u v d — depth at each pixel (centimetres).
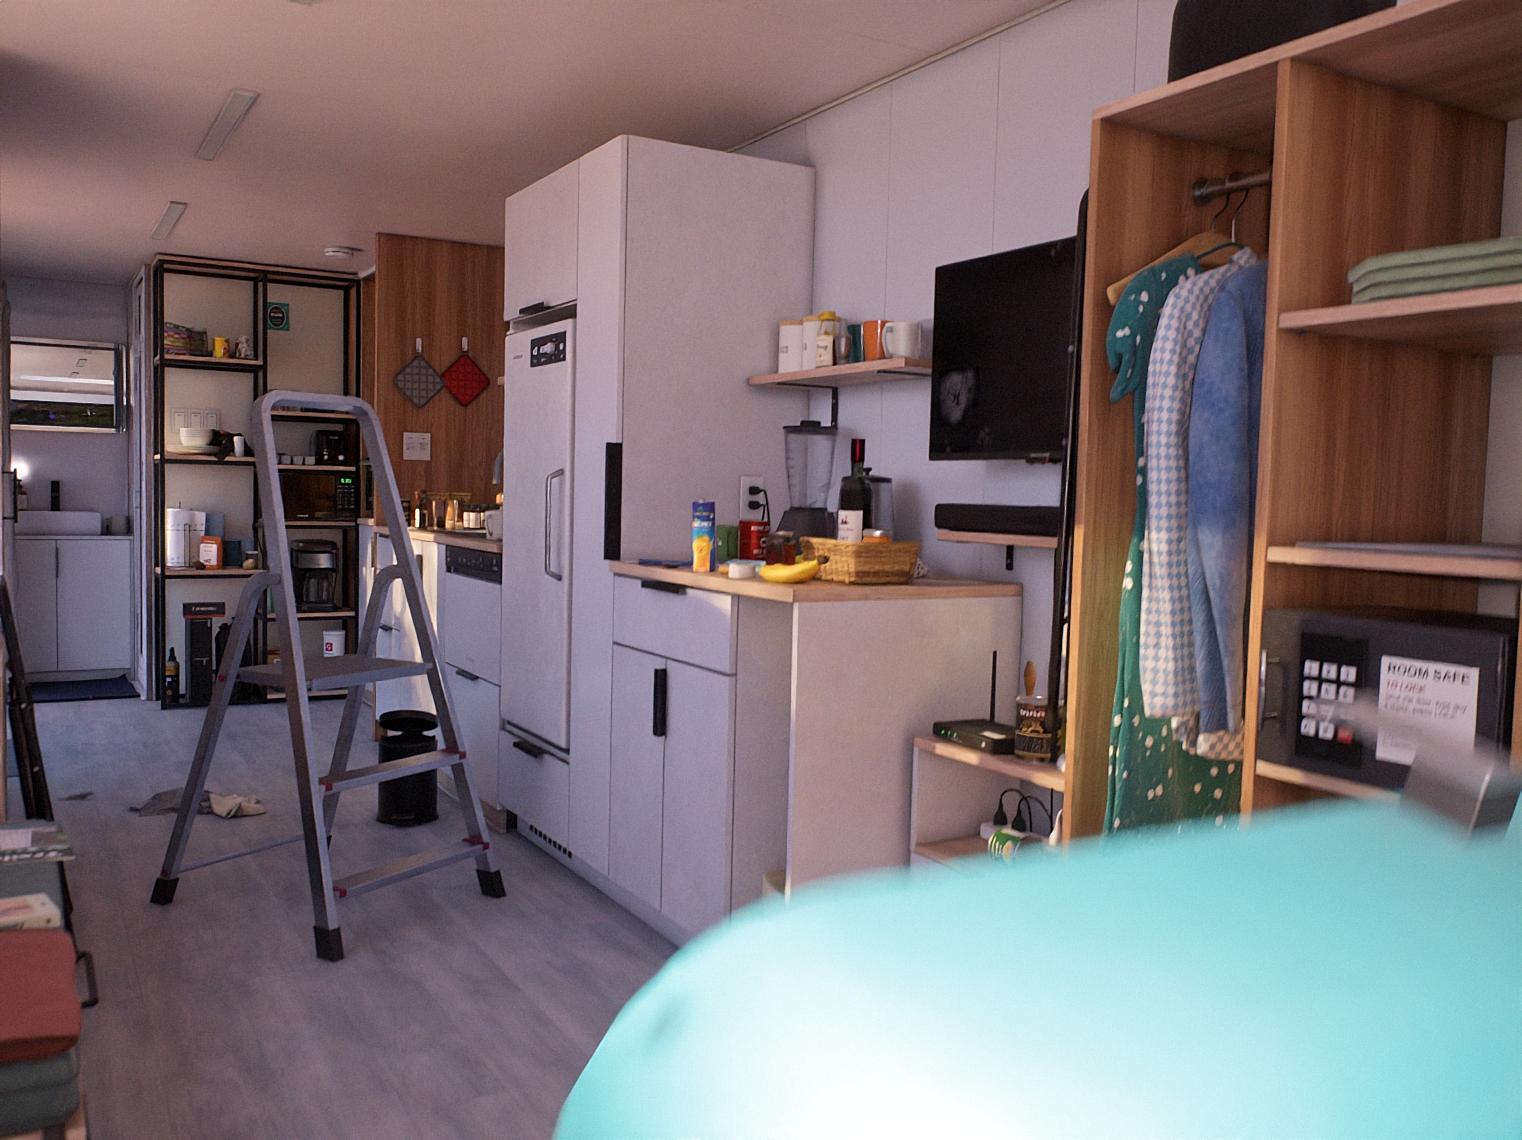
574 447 350.1
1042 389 249.8
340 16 285.4
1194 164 199.6
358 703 361.8
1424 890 28.6
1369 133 170.2
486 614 413.4
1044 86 270.2
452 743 344.8
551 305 360.5
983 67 287.1
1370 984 24.4
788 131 359.4
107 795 442.5
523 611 380.8
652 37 293.7
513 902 340.1
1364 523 175.4
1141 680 182.7
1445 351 182.0
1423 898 28.2
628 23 285.2
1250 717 167.4
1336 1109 21.3
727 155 333.2
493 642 407.6
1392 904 27.7
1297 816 31.6
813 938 23.2
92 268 644.1
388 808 414.3
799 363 334.8
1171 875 27.5
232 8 282.2
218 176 440.2
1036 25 272.1
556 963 297.4
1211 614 173.6
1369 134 170.2
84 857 370.3
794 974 22.3
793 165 343.5
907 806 265.4
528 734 387.0
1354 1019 23.4
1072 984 22.7
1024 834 245.2
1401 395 177.6
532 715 375.1
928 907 24.6
